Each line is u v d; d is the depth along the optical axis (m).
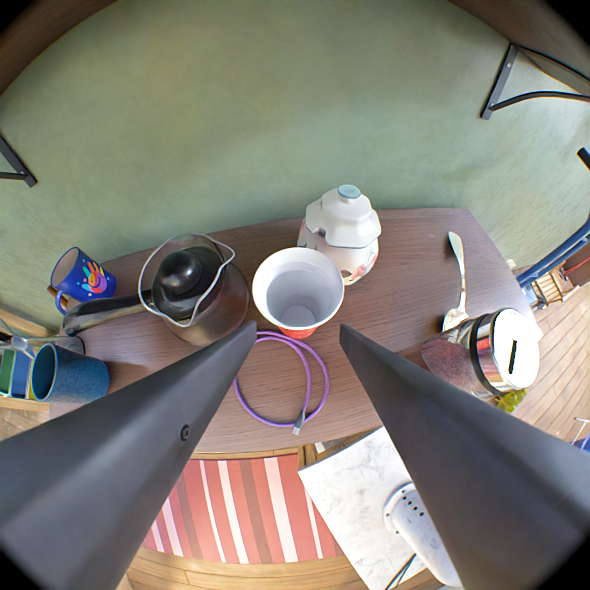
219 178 0.274
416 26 0.091
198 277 0.186
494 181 0.313
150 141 0.191
